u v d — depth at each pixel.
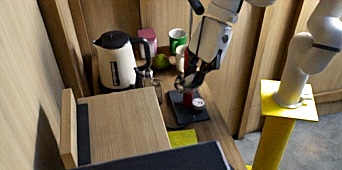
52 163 0.588
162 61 1.329
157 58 1.328
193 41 0.837
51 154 0.592
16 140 0.418
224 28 0.769
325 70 1.987
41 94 0.593
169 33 1.414
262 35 1.623
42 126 0.561
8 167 0.376
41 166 0.514
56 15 0.720
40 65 0.623
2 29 0.436
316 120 1.258
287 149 2.140
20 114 0.452
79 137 0.552
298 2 1.585
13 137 0.409
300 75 1.201
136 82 1.161
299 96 1.287
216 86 1.853
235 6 0.759
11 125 0.409
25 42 0.542
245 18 1.576
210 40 0.787
